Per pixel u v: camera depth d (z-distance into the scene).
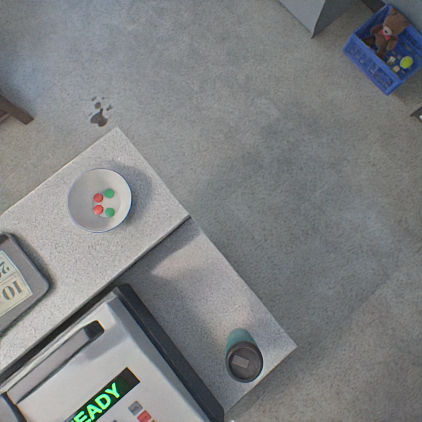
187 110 1.907
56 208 0.728
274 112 1.902
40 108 1.915
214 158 1.857
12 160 1.862
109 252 0.711
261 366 0.665
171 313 0.852
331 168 1.843
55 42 1.987
